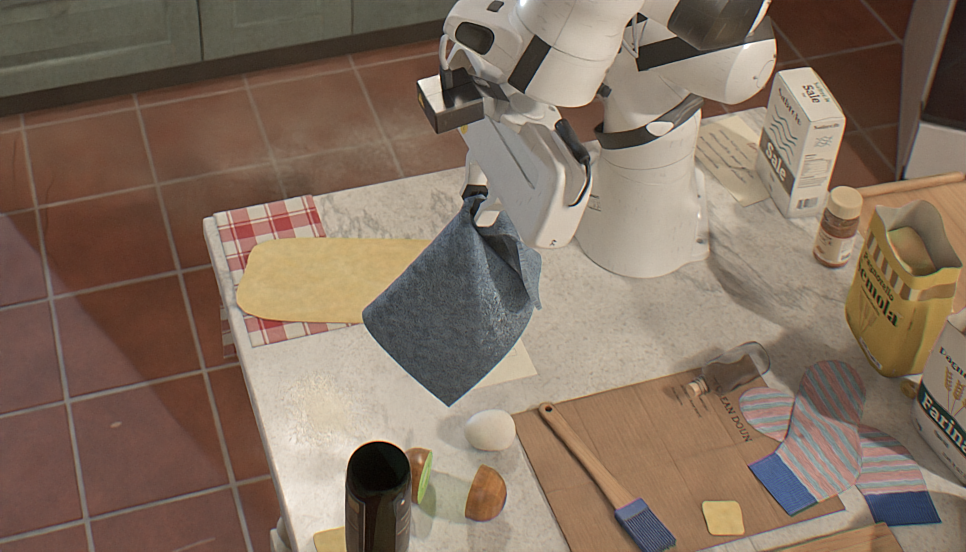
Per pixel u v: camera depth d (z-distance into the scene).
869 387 1.717
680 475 1.620
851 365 1.742
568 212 1.170
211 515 2.579
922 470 1.628
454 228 1.286
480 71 1.244
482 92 1.191
